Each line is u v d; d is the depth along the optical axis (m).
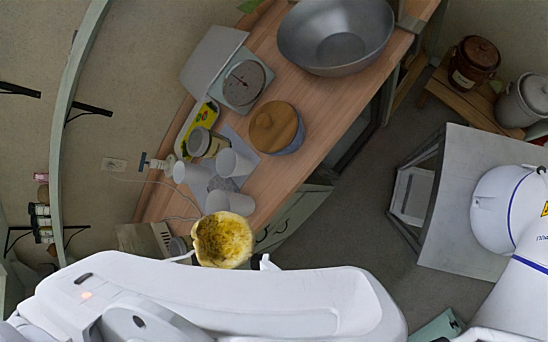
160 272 0.087
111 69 0.394
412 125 0.988
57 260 0.561
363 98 0.378
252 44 0.584
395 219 0.681
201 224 0.153
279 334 0.051
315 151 0.428
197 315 0.059
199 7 0.441
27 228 0.370
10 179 0.268
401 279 0.907
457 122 0.818
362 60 0.291
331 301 0.065
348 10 0.362
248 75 0.446
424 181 0.745
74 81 0.254
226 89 0.434
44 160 0.356
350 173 1.184
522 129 0.434
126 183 0.705
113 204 0.709
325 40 0.436
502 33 0.335
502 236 0.161
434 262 0.280
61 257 0.424
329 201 1.238
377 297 0.055
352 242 1.119
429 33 0.714
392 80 0.572
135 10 0.325
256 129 0.415
